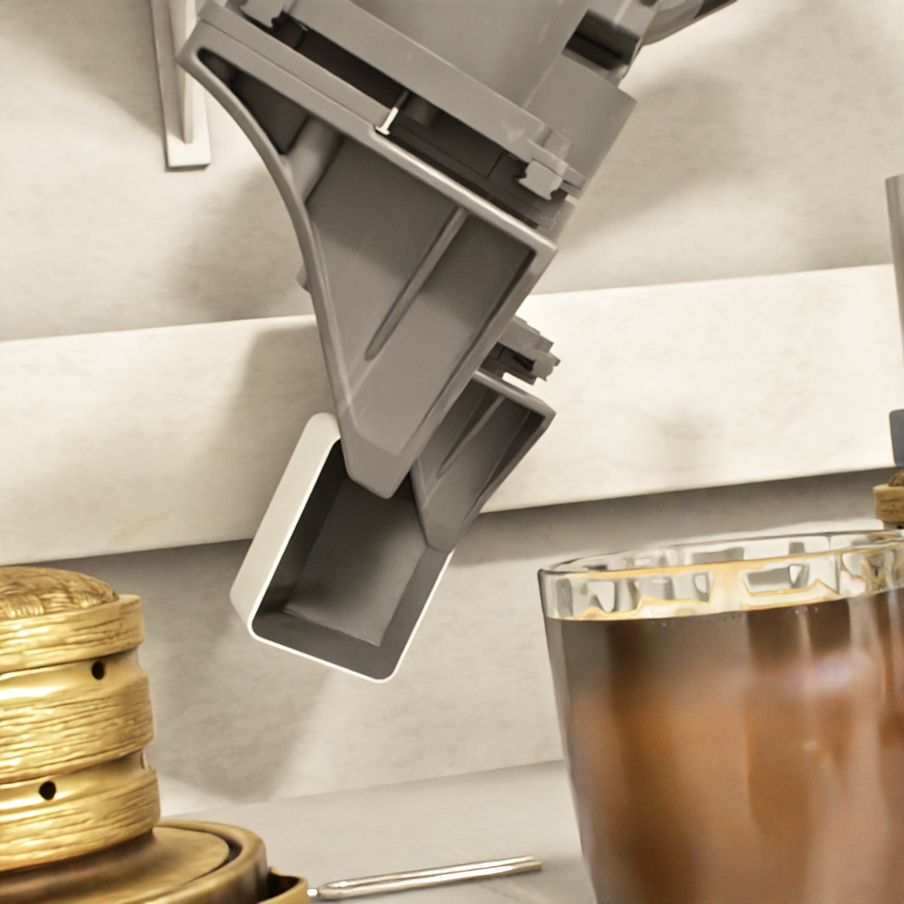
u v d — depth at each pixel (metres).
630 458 0.932
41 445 0.872
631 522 0.984
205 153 0.935
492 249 0.484
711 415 0.941
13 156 0.921
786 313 0.951
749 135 1.002
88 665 0.339
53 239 0.924
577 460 0.926
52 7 0.927
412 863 0.716
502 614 0.968
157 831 0.386
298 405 0.898
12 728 0.327
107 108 0.931
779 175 1.005
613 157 0.986
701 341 0.941
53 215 0.925
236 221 0.944
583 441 0.927
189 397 0.887
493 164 0.507
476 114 0.476
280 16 0.471
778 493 1.001
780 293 0.950
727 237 0.998
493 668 0.967
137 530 0.881
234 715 0.938
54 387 0.874
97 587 0.352
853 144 1.014
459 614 0.963
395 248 0.484
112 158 0.931
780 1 1.007
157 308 0.934
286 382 0.897
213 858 0.352
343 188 0.481
